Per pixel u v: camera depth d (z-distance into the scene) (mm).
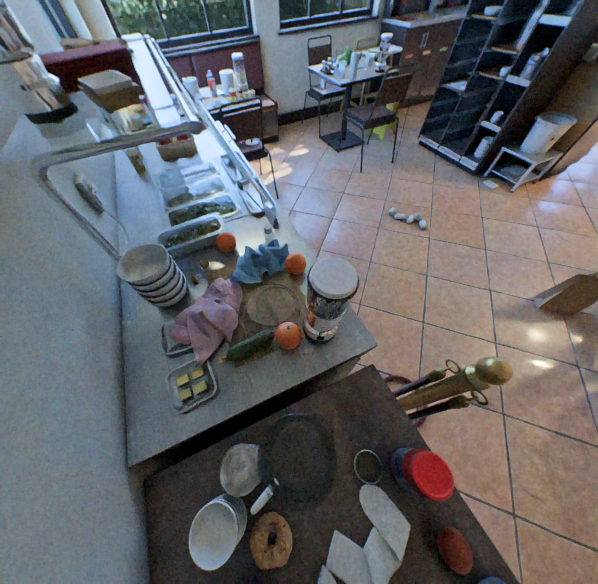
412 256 1940
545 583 942
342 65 2334
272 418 612
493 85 2375
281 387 597
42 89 472
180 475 555
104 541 405
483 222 2126
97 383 535
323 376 696
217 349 664
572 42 1722
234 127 1862
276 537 479
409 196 2391
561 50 1736
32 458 348
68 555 344
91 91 513
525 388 1343
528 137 2137
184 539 493
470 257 1904
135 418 574
